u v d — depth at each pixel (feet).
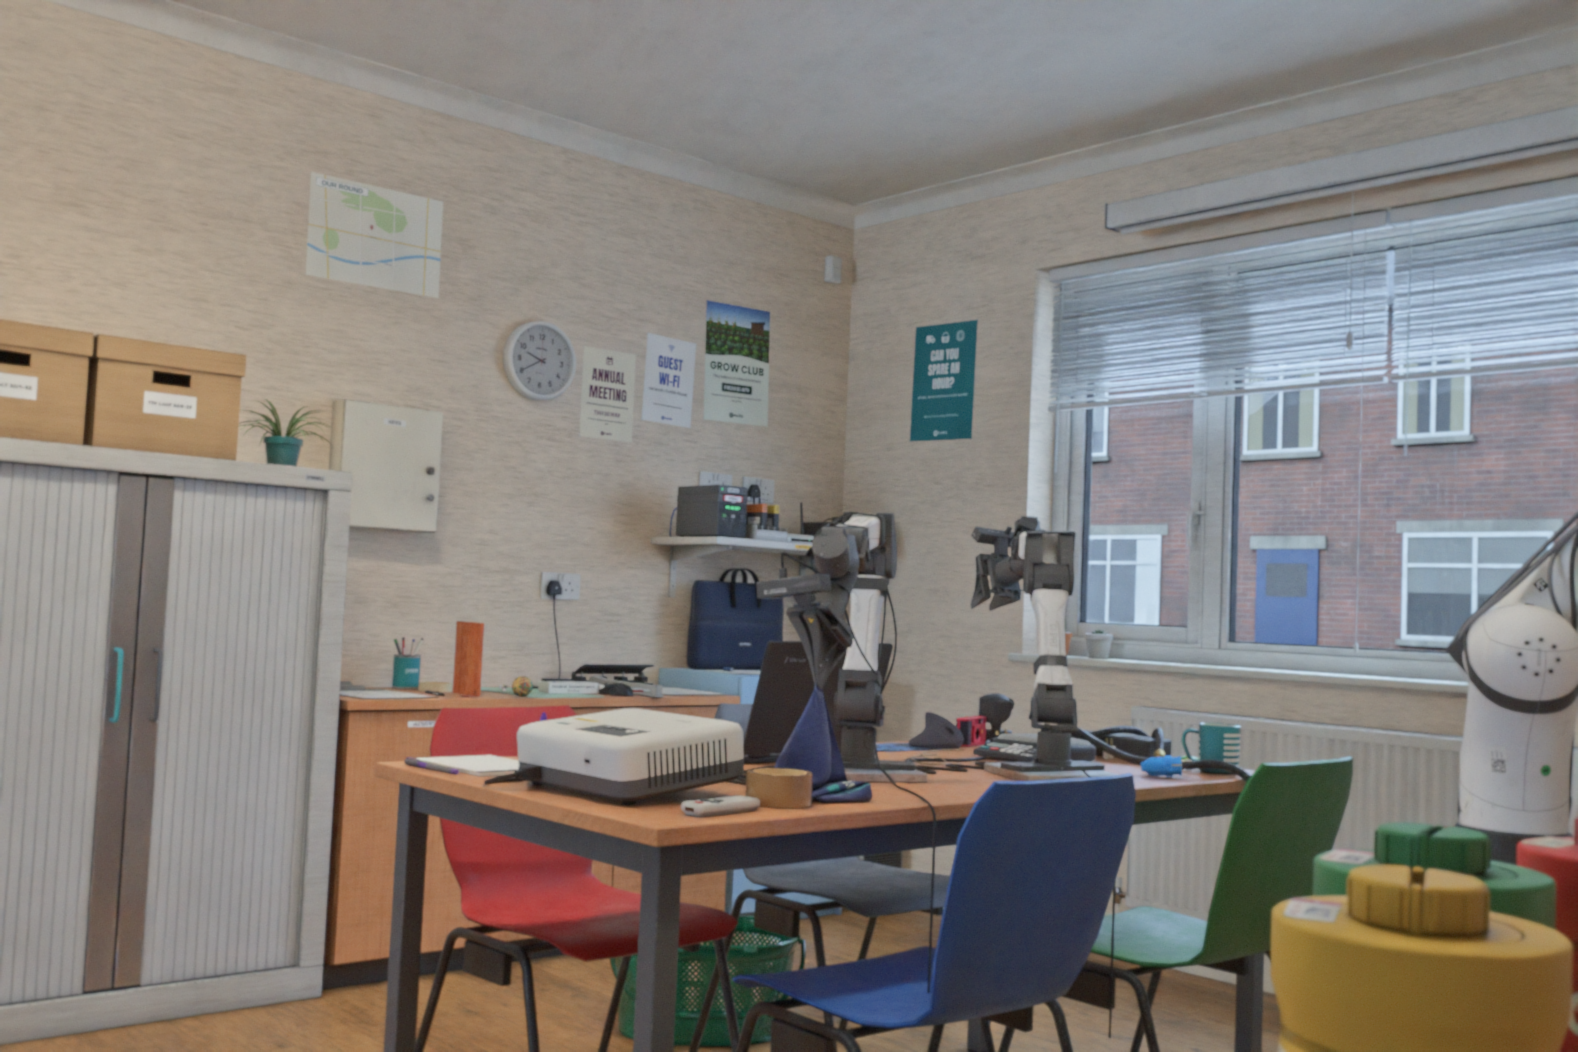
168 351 11.471
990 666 16.446
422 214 14.604
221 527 11.700
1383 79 13.301
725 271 17.189
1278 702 13.823
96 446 11.135
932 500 17.276
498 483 15.136
